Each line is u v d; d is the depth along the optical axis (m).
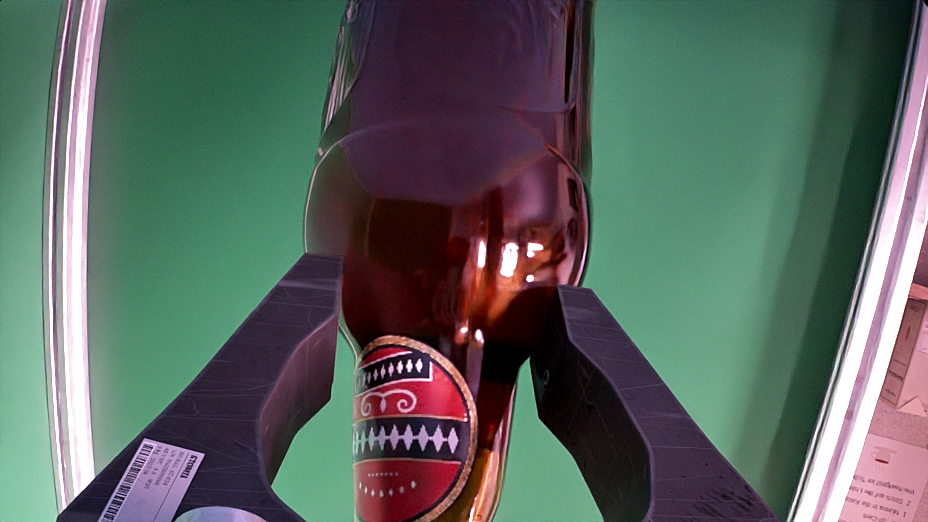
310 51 0.466
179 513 0.107
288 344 0.133
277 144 0.499
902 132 0.381
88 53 0.484
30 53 0.447
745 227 0.454
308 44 0.464
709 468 0.141
